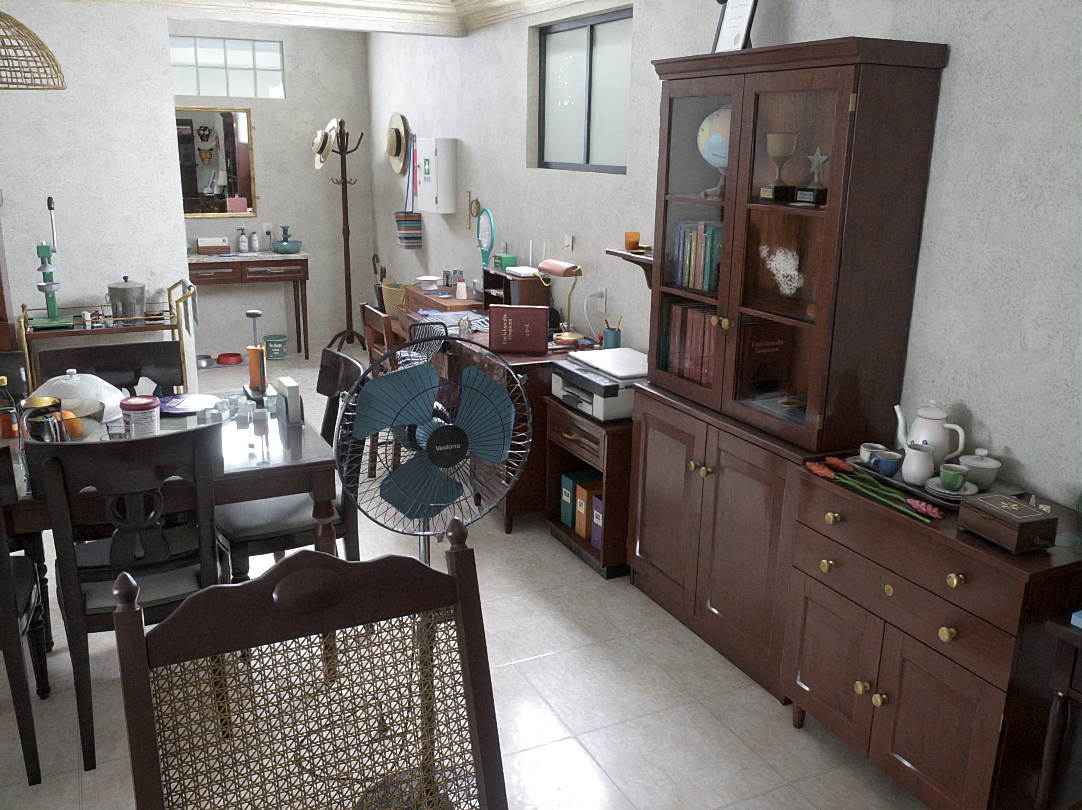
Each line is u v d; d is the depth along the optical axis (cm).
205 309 705.6
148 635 123.3
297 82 693.8
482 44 517.1
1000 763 208.3
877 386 269.2
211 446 244.6
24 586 253.2
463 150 557.7
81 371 330.2
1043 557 200.9
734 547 296.3
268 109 689.7
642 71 378.8
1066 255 224.7
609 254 378.3
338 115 712.5
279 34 680.2
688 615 328.7
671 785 249.3
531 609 341.4
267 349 708.9
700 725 275.2
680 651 315.0
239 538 290.4
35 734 246.6
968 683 211.5
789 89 259.3
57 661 302.6
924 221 261.1
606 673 301.2
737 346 292.6
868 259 255.5
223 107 674.0
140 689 121.6
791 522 270.1
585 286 440.4
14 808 236.6
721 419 297.2
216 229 694.8
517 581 362.9
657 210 324.0
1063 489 231.7
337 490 321.8
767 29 310.2
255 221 705.5
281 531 295.4
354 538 310.3
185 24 652.3
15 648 238.9
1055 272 227.6
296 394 298.9
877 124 245.1
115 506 252.4
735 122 281.6
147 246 488.8
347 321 723.1
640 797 244.5
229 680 293.7
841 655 248.1
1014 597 198.3
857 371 264.3
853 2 275.9
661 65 309.3
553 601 347.6
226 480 261.1
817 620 255.2
